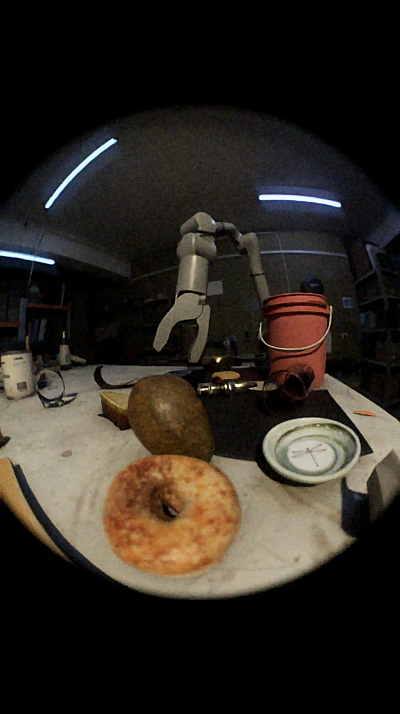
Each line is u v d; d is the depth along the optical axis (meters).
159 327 0.300
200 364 2.154
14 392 0.220
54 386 0.402
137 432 0.121
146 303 2.509
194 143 0.575
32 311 2.049
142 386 0.135
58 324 2.737
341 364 1.556
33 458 0.083
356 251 1.311
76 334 2.688
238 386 0.325
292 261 1.957
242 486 0.098
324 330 0.292
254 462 0.127
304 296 0.284
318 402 0.228
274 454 0.116
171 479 0.081
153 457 0.098
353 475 0.061
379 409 0.128
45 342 1.258
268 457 0.102
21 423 0.137
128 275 2.918
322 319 0.286
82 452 0.130
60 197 0.741
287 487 0.084
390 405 1.006
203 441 0.121
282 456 0.114
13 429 0.110
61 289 2.428
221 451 0.151
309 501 0.061
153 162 0.780
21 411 0.176
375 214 0.578
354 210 0.833
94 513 0.057
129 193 1.175
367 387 1.564
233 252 2.262
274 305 0.333
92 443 0.153
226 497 0.063
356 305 1.621
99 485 0.089
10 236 0.550
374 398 1.239
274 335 0.347
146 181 1.046
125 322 3.068
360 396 0.196
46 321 2.219
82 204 1.057
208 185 1.213
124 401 0.239
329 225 1.457
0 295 1.043
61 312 2.827
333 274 1.727
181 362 2.031
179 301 0.300
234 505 0.059
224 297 2.372
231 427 0.202
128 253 2.631
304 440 0.128
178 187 1.226
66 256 1.574
